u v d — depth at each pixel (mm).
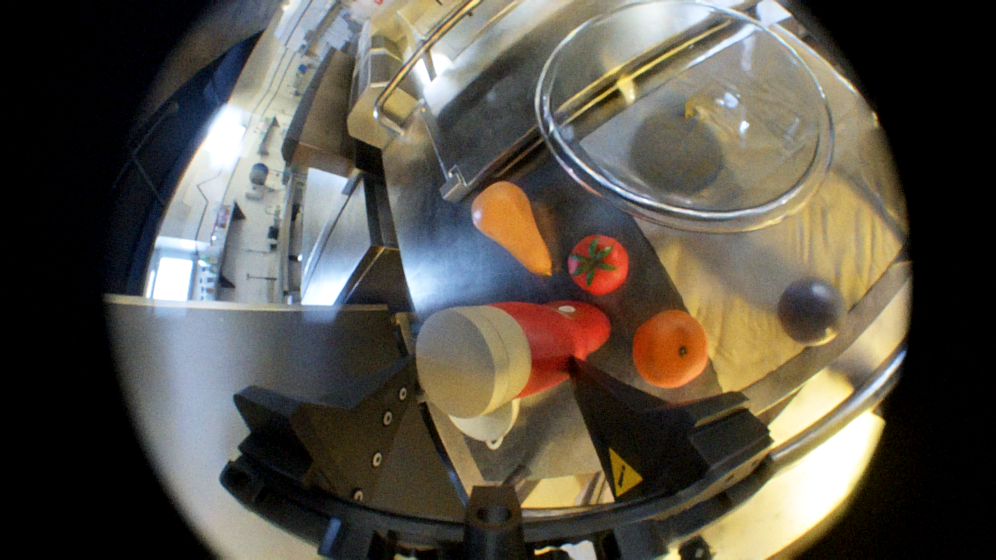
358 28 1956
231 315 341
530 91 262
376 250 548
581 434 232
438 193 390
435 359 105
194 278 1434
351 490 50
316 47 2011
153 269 880
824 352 96
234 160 2109
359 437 61
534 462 258
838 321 69
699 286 183
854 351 96
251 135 2566
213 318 296
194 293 1386
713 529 162
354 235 585
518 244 249
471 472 711
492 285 313
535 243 249
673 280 198
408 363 101
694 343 151
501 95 289
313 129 499
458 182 319
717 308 172
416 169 438
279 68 2711
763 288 146
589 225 249
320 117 540
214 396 231
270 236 2301
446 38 455
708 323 175
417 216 417
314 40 1889
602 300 237
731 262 166
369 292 714
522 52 276
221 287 1617
